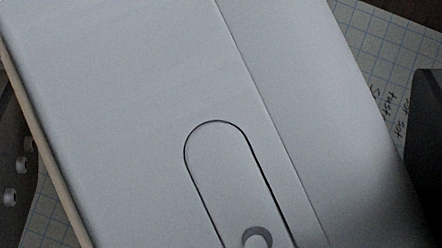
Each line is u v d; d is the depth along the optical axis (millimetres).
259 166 121
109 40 121
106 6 121
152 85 120
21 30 120
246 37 121
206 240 118
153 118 120
